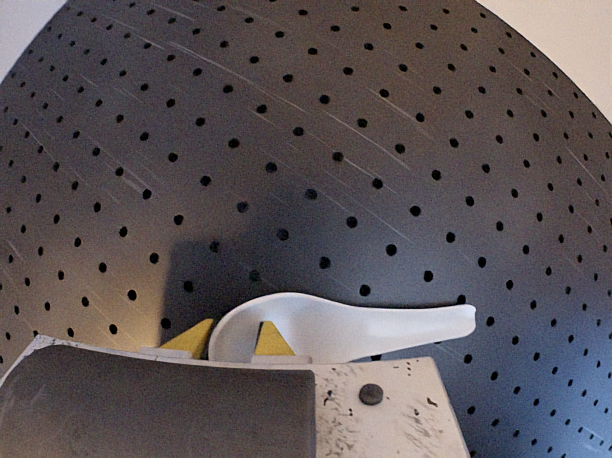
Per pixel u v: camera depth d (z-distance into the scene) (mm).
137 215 149
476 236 156
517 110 166
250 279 149
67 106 153
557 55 165
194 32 164
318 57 162
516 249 156
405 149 158
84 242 145
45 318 139
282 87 159
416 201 156
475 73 167
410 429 58
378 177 156
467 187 158
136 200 149
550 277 156
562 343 152
